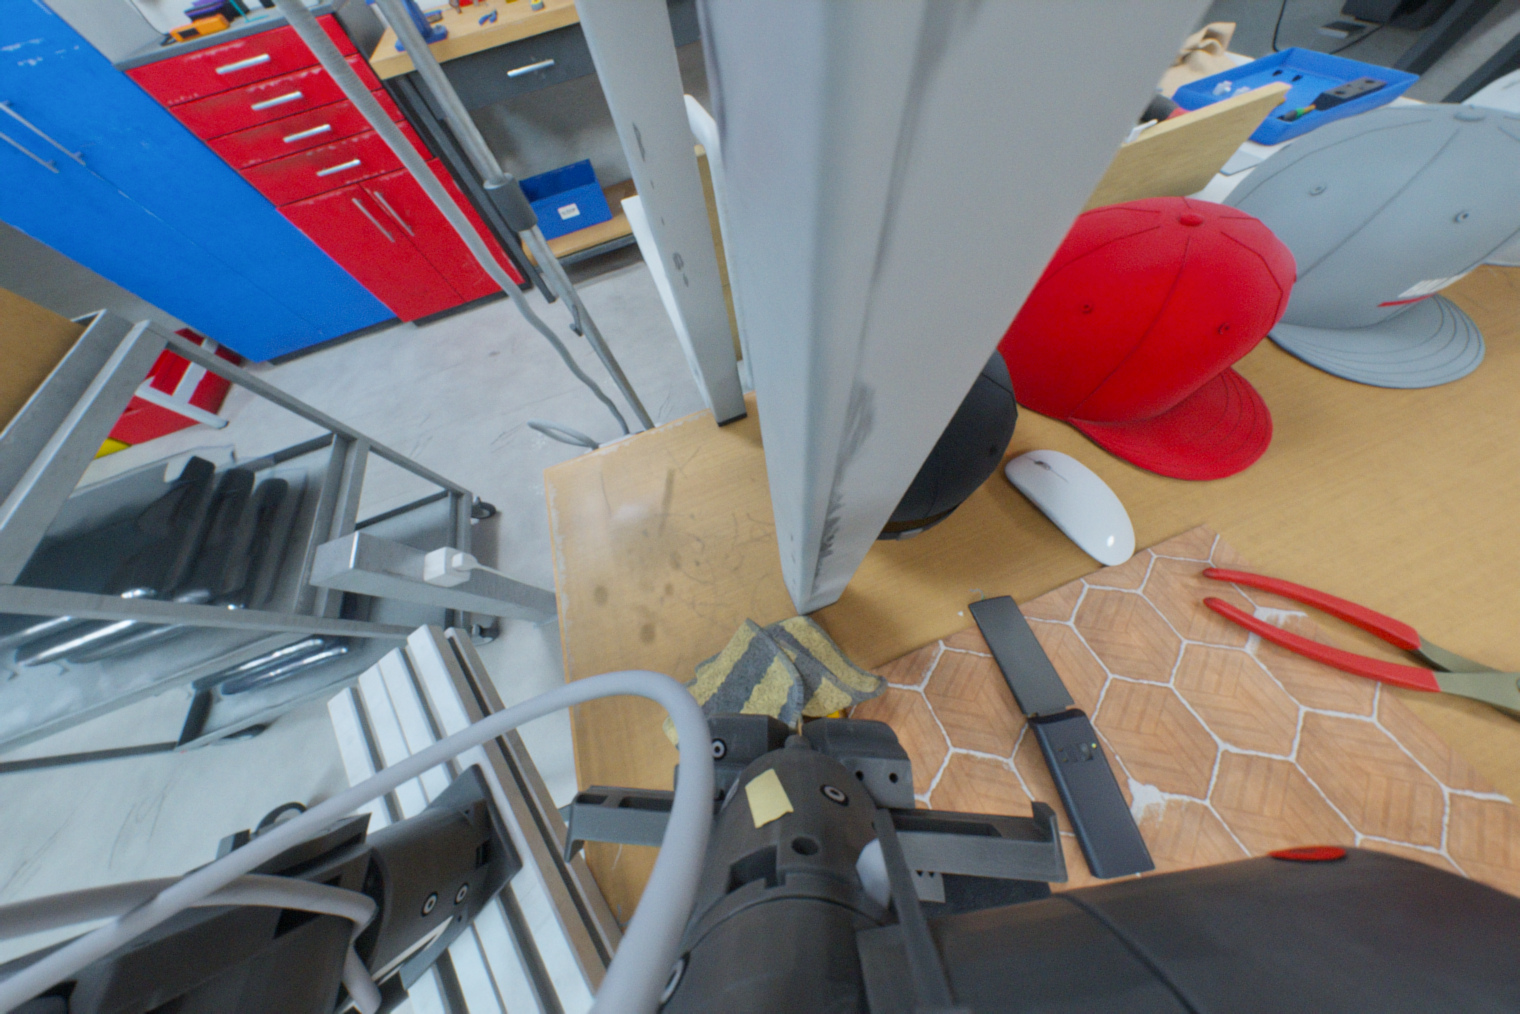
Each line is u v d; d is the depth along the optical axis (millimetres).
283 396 812
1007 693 247
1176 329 252
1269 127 565
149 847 1016
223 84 1203
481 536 1352
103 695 704
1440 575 252
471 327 1964
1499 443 286
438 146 1551
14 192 1281
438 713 256
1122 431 317
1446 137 273
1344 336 335
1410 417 304
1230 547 272
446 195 472
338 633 755
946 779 231
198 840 1009
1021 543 294
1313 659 234
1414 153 276
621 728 268
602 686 91
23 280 1692
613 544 337
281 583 773
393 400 1765
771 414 83
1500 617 238
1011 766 230
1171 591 264
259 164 1364
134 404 1695
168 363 1771
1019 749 233
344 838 148
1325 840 200
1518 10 1149
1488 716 217
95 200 1353
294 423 1773
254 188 1466
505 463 1500
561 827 240
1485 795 201
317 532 797
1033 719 229
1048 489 291
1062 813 217
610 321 1846
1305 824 204
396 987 262
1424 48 1141
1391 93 570
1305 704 227
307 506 863
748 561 314
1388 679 221
